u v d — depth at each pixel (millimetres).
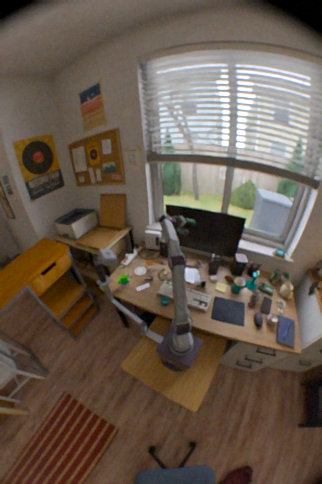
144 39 357
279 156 619
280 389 802
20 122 728
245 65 338
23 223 1404
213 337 888
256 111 511
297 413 543
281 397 738
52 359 1253
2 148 755
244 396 871
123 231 1441
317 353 578
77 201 1693
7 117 599
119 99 761
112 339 1480
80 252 1991
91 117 930
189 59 433
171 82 593
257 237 1102
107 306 1826
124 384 1105
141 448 632
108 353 1354
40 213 1308
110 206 1427
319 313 596
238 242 887
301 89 254
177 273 572
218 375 1088
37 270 947
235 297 945
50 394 947
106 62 541
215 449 552
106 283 729
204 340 882
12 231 1985
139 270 1223
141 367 782
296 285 1001
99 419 825
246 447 490
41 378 1027
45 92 738
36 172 1108
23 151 898
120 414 879
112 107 823
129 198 1340
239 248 1089
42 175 1180
